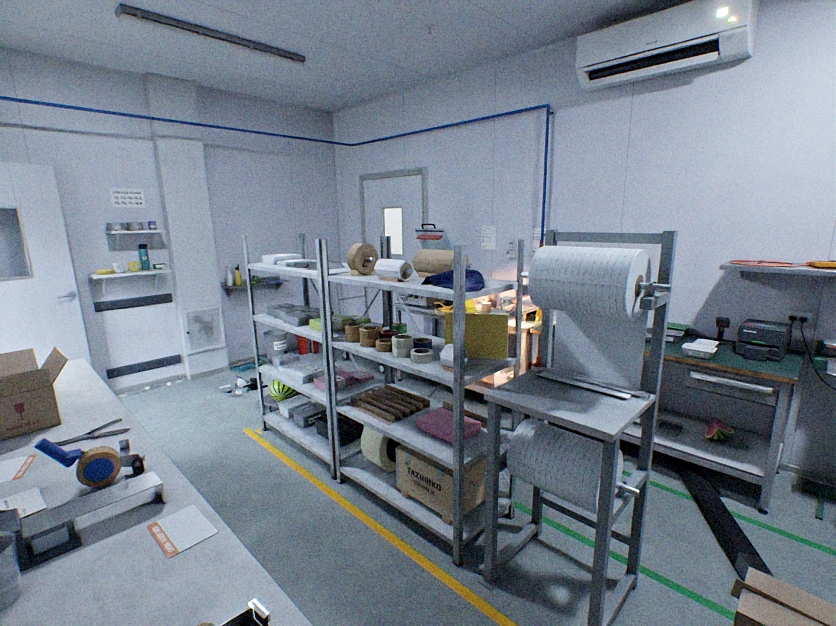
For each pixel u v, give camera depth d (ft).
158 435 10.829
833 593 6.084
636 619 5.732
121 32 9.853
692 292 9.589
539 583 6.314
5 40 10.201
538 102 11.324
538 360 6.336
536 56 11.155
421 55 11.489
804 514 7.685
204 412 12.094
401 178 15.274
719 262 9.147
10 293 10.579
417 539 7.210
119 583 3.219
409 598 6.094
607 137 10.283
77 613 2.976
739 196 8.725
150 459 4.891
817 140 7.806
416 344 7.403
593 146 10.542
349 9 8.913
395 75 13.070
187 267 13.973
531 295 5.662
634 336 5.621
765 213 8.485
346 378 9.319
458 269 5.641
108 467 4.357
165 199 13.250
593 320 5.968
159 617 2.938
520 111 11.489
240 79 13.251
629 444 10.109
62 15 9.007
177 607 3.012
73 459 4.215
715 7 7.880
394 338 7.096
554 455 5.460
